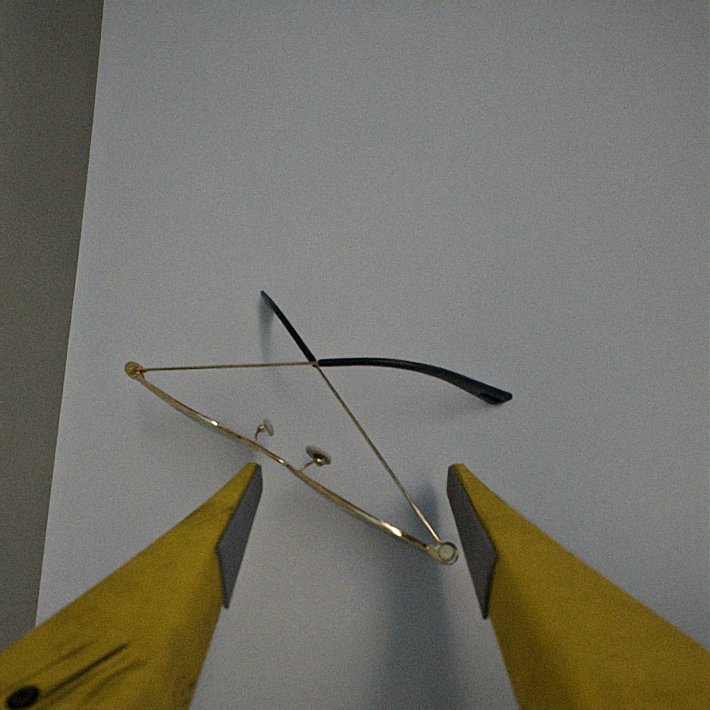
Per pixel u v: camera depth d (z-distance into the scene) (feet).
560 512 0.530
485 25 0.729
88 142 1.345
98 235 0.877
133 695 0.244
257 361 0.702
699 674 0.237
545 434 0.556
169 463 0.704
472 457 0.574
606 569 0.504
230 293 0.750
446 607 0.541
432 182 0.689
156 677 0.262
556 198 0.625
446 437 0.590
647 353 0.545
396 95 0.749
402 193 0.700
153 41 0.970
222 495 0.453
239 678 0.592
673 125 0.603
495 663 0.513
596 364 0.558
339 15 0.829
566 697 0.239
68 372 0.813
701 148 0.586
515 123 0.672
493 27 0.724
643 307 0.559
